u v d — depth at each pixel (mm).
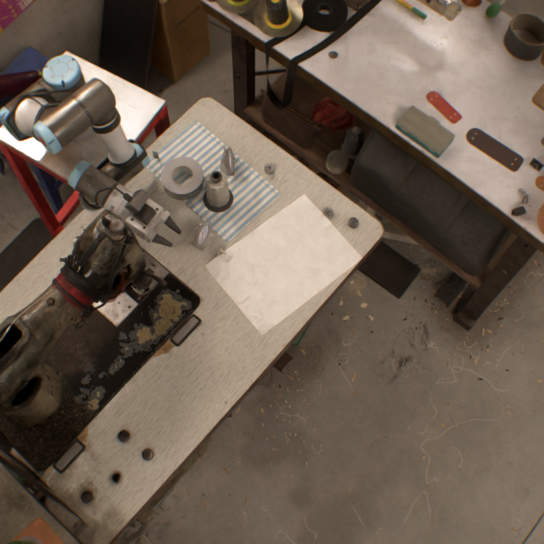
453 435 2302
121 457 1529
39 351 1352
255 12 1916
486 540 2180
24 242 2531
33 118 1515
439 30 1943
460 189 1802
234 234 1713
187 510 2215
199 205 1739
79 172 1526
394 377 2371
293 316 1645
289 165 1783
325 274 1681
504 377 2371
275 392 2352
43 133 1421
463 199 2000
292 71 1925
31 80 2181
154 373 1596
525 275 2502
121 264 1401
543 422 2315
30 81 2180
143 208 1534
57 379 1565
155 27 2529
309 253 1699
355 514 2213
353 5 1957
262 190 1754
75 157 1785
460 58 1909
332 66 1892
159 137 1810
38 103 1503
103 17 2576
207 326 1636
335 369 2380
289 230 1719
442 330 2429
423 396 2349
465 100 1859
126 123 1821
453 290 2336
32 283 1669
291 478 2254
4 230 2551
